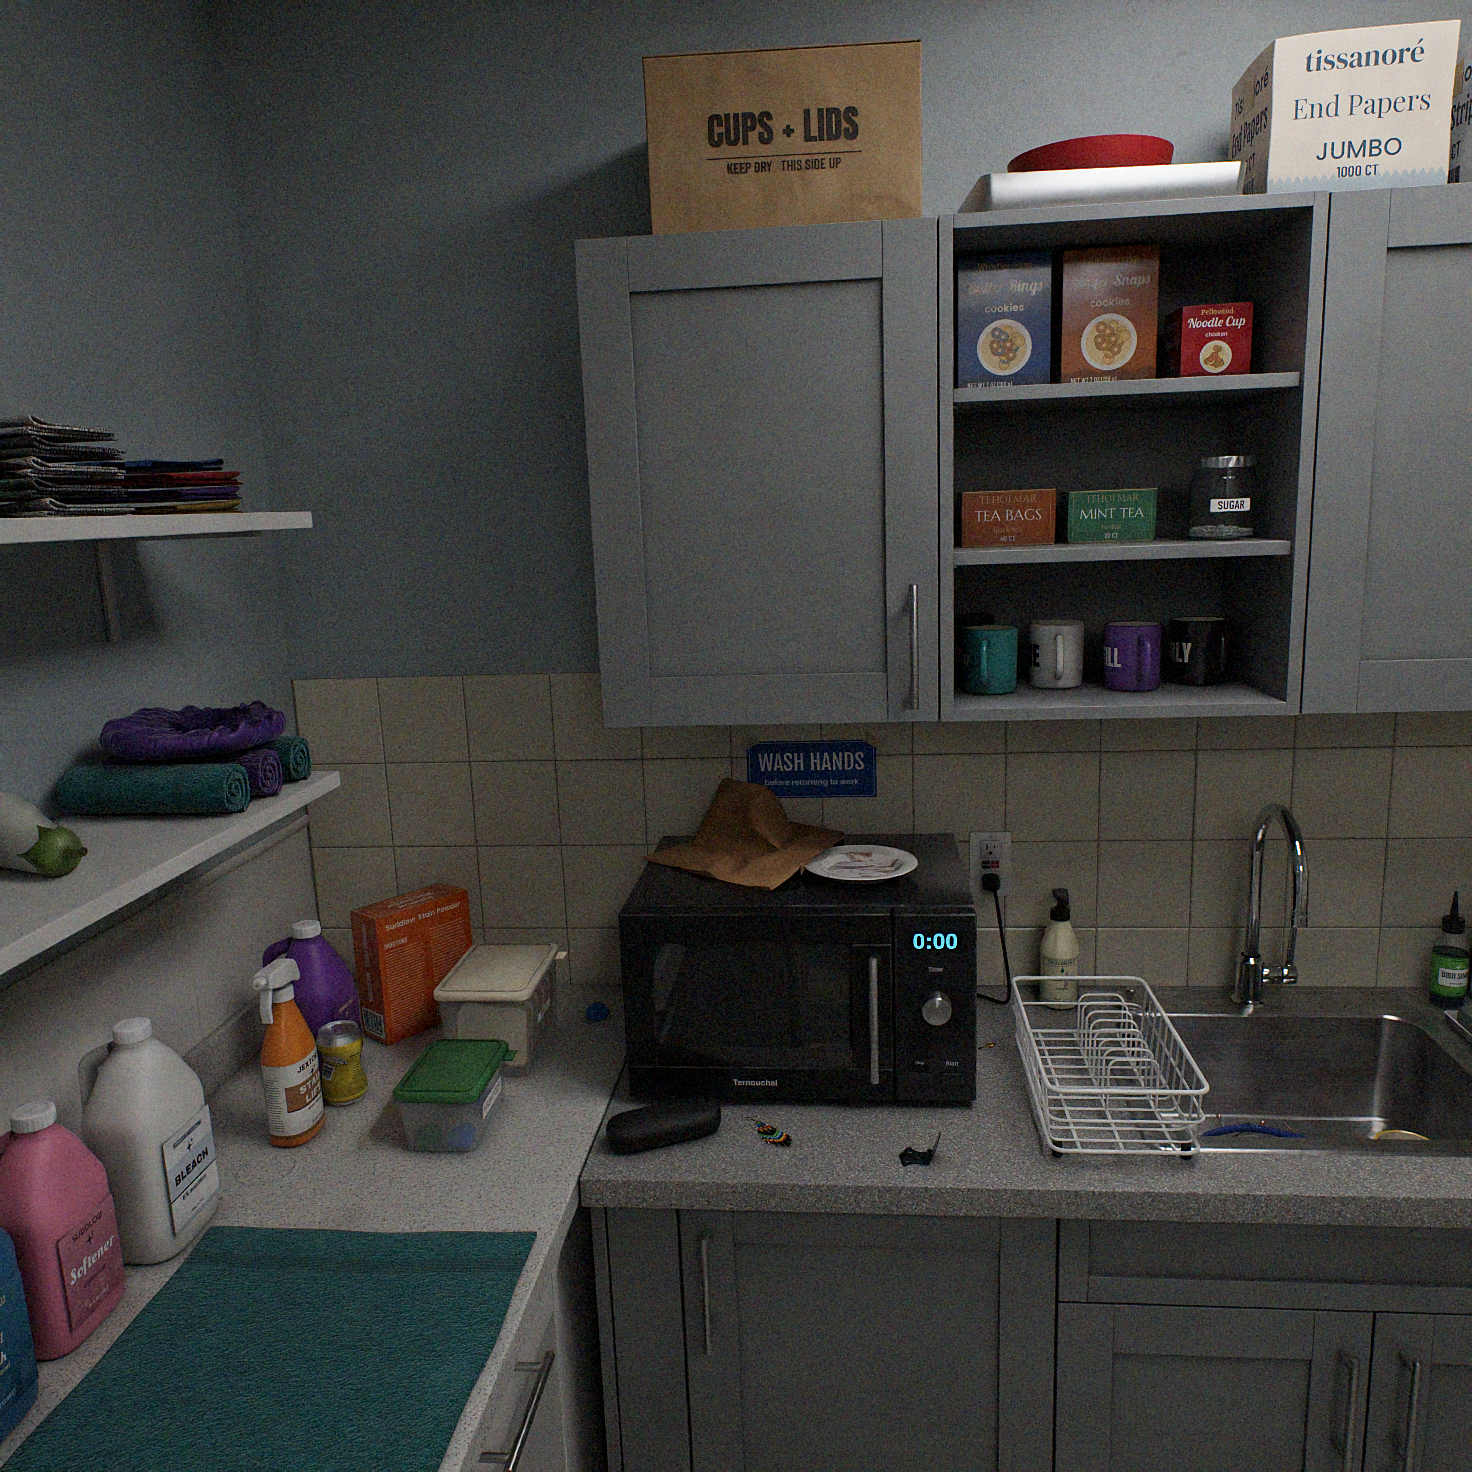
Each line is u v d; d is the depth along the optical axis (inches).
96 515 48.81
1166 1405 60.43
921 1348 61.18
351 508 78.32
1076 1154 59.50
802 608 63.94
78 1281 48.09
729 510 63.28
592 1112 65.51
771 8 69.75
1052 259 67.93
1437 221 56.85
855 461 62.11
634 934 63.99
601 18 70.78
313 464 77.98
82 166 60.08
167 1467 41.78
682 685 65.15
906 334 60.29
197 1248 54.26
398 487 77.72
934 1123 62.96
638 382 62.42
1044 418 71.63
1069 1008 76.09
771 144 60.09
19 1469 41.88
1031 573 73.54
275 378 77.09
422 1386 45.18
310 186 74.43
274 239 75.31
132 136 64.33
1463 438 58.94
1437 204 56.70
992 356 65.68
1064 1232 58.72
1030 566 73.46
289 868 80.58
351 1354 47.07
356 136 73.55
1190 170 58.87
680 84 59.77
